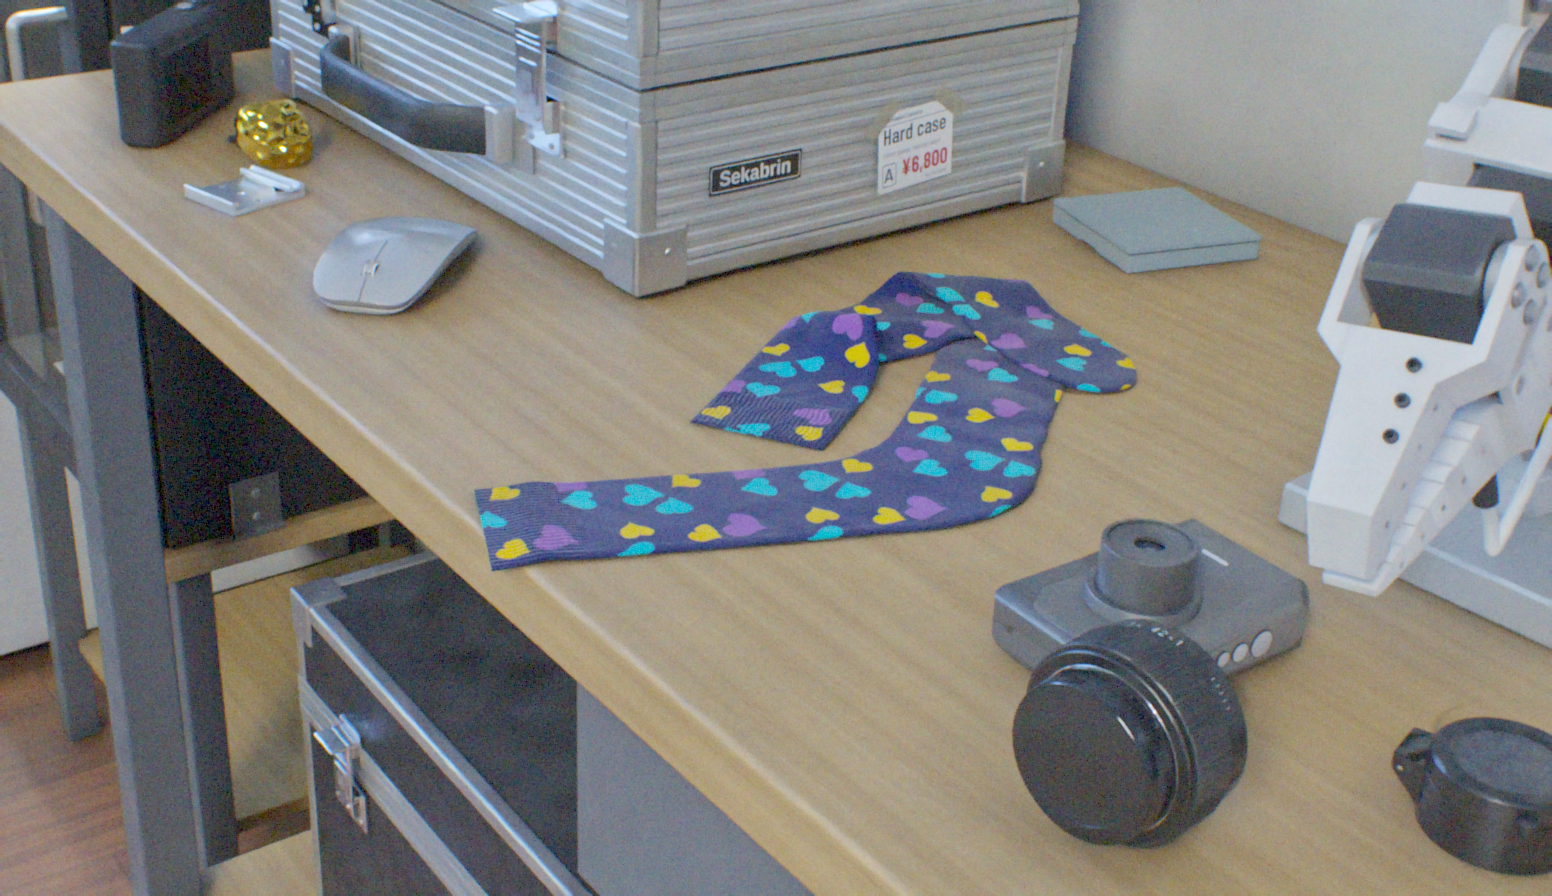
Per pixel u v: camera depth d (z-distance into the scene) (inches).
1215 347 35.18
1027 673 25.24
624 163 35.22
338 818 51.50
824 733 23.86
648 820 26.92
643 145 34.66
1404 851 22.19
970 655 25.58
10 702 77.65
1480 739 22.66
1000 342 34.51
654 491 29.19
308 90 45.55
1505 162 19.45
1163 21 43.34
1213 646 24.54
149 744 53.58
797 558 27.71
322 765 51.60
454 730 45.00
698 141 35.45
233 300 35.44
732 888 25.39
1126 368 33.94
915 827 22.25
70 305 47.58
